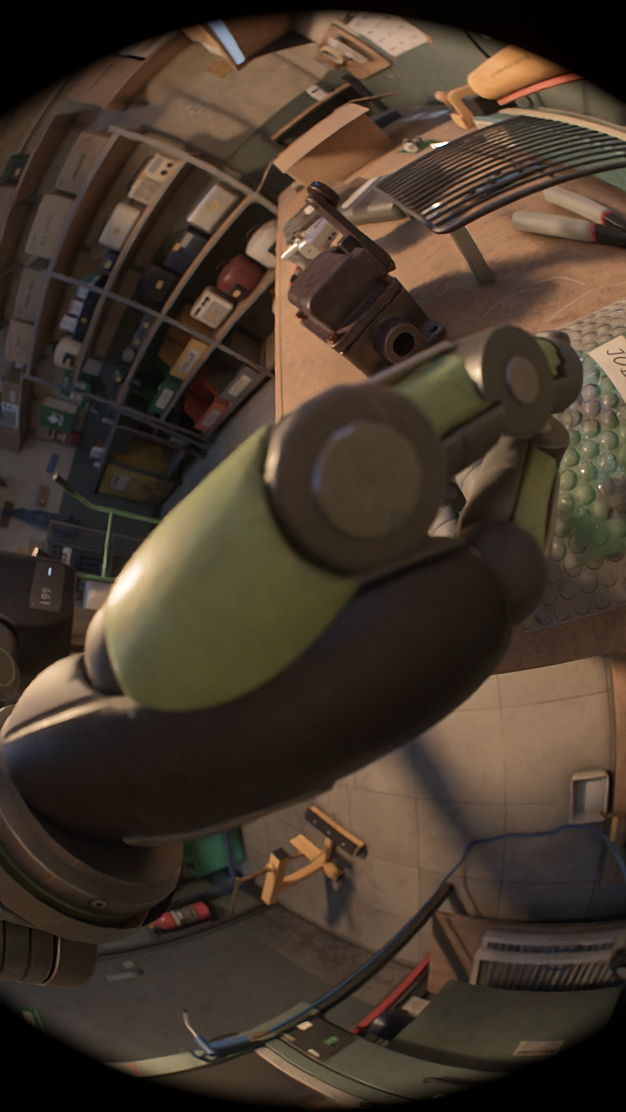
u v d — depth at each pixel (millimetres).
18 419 1911
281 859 853
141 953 588
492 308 163
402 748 1008
